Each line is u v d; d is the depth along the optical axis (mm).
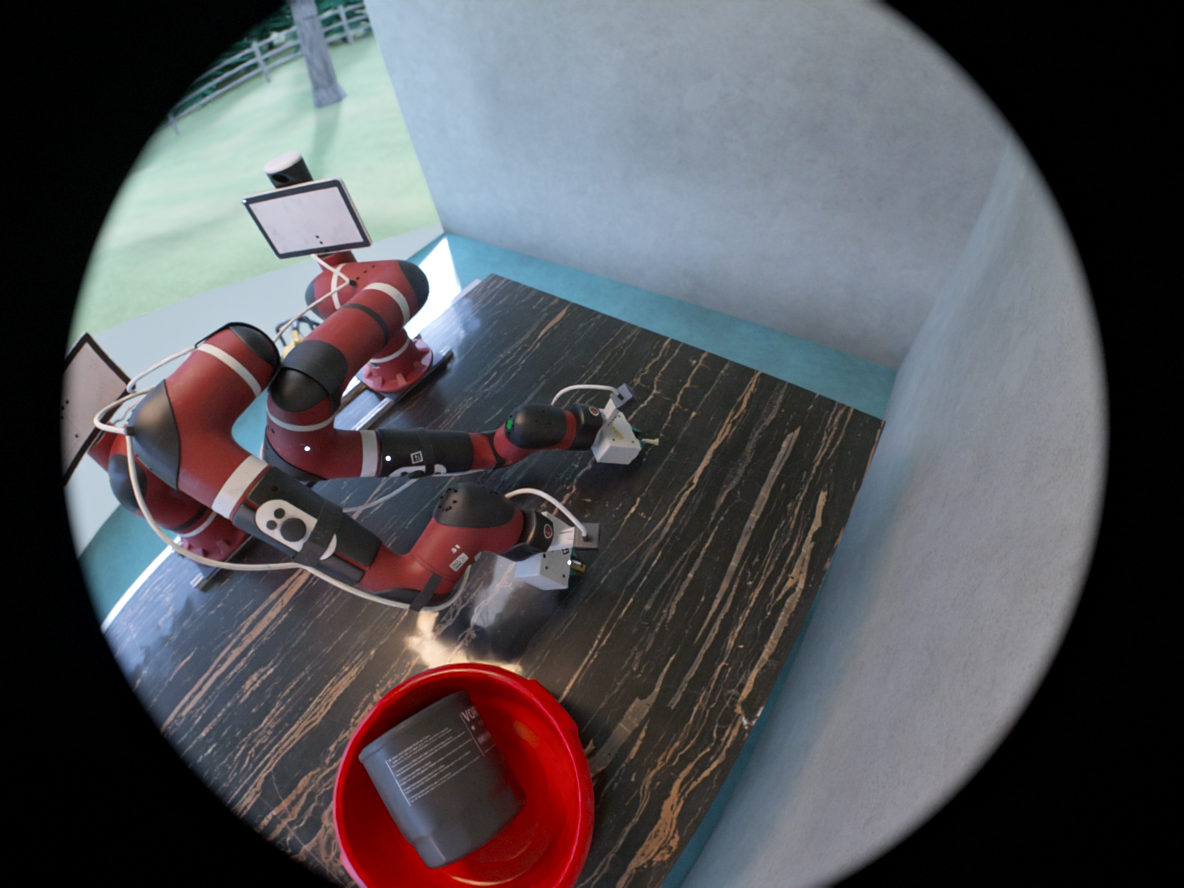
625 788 676
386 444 813
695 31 1555
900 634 719
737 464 1014
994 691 384
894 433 1575
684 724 724
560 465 1065
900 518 1047
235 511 534
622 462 995
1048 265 662
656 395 1162
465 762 579
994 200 1245
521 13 1843
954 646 523
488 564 937
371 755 572
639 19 1624
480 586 910
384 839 613
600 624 841
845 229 1804
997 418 707
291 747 748
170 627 907
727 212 2062
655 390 1172
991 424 724
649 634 820
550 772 699
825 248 1915
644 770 689
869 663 791
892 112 1392
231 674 837
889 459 1472
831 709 857
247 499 538
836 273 1968
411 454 837
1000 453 642
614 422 1001
